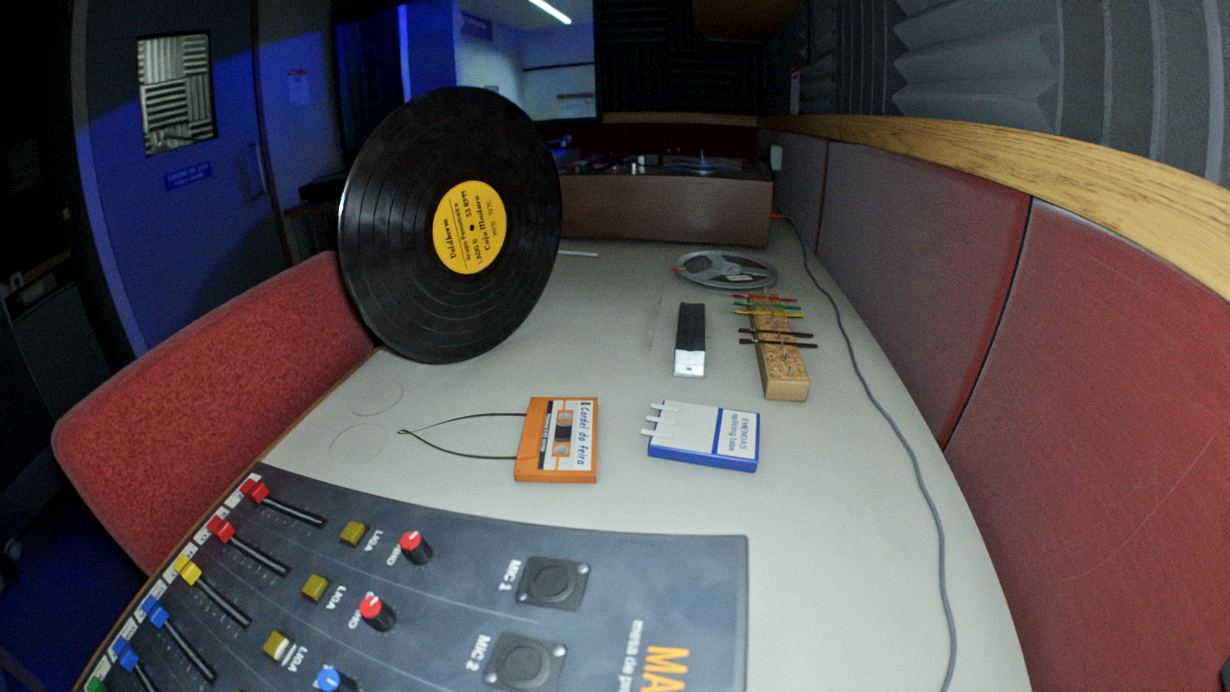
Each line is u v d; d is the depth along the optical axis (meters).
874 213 0.525
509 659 0.134
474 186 0.415
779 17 0.890
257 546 0.189
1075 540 0.128
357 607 0.158
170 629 0.118
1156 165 0.075
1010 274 0.240
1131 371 0.109
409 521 0.210
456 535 0.199
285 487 0.241
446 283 0.420
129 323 0.947
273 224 1.693
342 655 0.132
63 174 0.659
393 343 0.382
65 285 0.767
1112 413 0.121
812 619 0.200
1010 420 0.225
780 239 0.896
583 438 0.349
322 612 0.153
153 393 0.234
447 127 0.365
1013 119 0.216
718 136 1.723
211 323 0.303
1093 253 0.142
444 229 0.400
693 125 1.722
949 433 0.319
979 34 0.235
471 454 0.345
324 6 1.598
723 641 0.132
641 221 0.841
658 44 1.579
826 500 0.283
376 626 0.143
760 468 0.320
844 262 0.657
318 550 0.190
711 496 0.299
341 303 0.472
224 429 0.309
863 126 0.526
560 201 0.533
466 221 0.420
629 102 1.728
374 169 0.317
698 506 0.291
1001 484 0.222
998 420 0.241
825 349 0.477
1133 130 0.092
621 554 0.179
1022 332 0.220
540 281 0.543
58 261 0.835
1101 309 0.137
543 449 0.337
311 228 1.843
